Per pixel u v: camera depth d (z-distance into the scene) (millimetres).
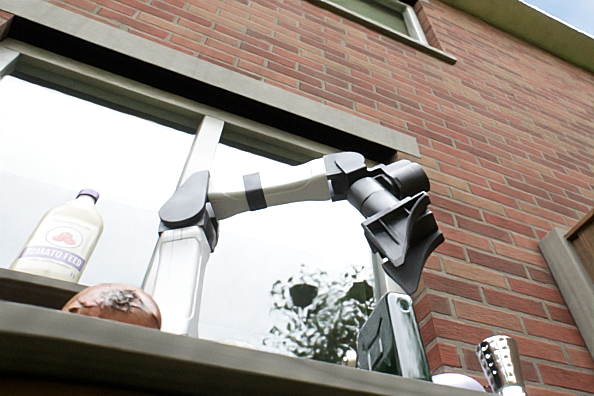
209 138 1631
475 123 2571
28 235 2228
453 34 3776
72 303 424
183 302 694
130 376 383
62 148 1462
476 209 1896
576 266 1710
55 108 1573
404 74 2654
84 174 1426
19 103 1519
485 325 1417
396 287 1488
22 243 2247
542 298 1644
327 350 2397
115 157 1530
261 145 1812
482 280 1572
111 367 375
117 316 417
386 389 443
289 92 1933
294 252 2469
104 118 1640
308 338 2614
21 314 355
